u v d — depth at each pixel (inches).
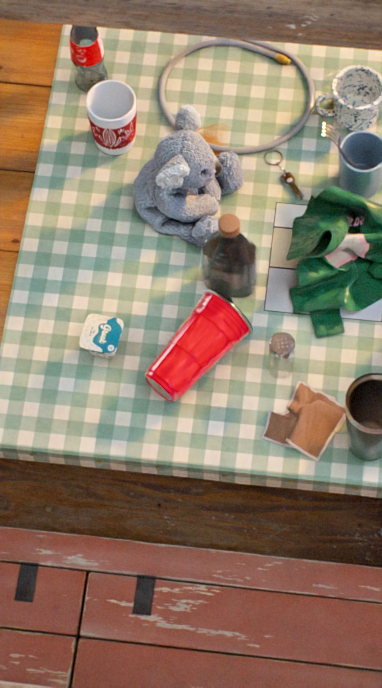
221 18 51.16
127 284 109.50
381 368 106.19
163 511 133.74
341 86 114.29
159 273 109.81
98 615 111.55
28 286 109.64
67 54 118.16
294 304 107.92
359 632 110.51
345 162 108.91
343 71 113.00
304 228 109.13
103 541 113.93
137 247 110.76
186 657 110.06
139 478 135.11
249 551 132.00
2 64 117.97
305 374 106.14
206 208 109.76
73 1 51.32
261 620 111.08
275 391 105.65
